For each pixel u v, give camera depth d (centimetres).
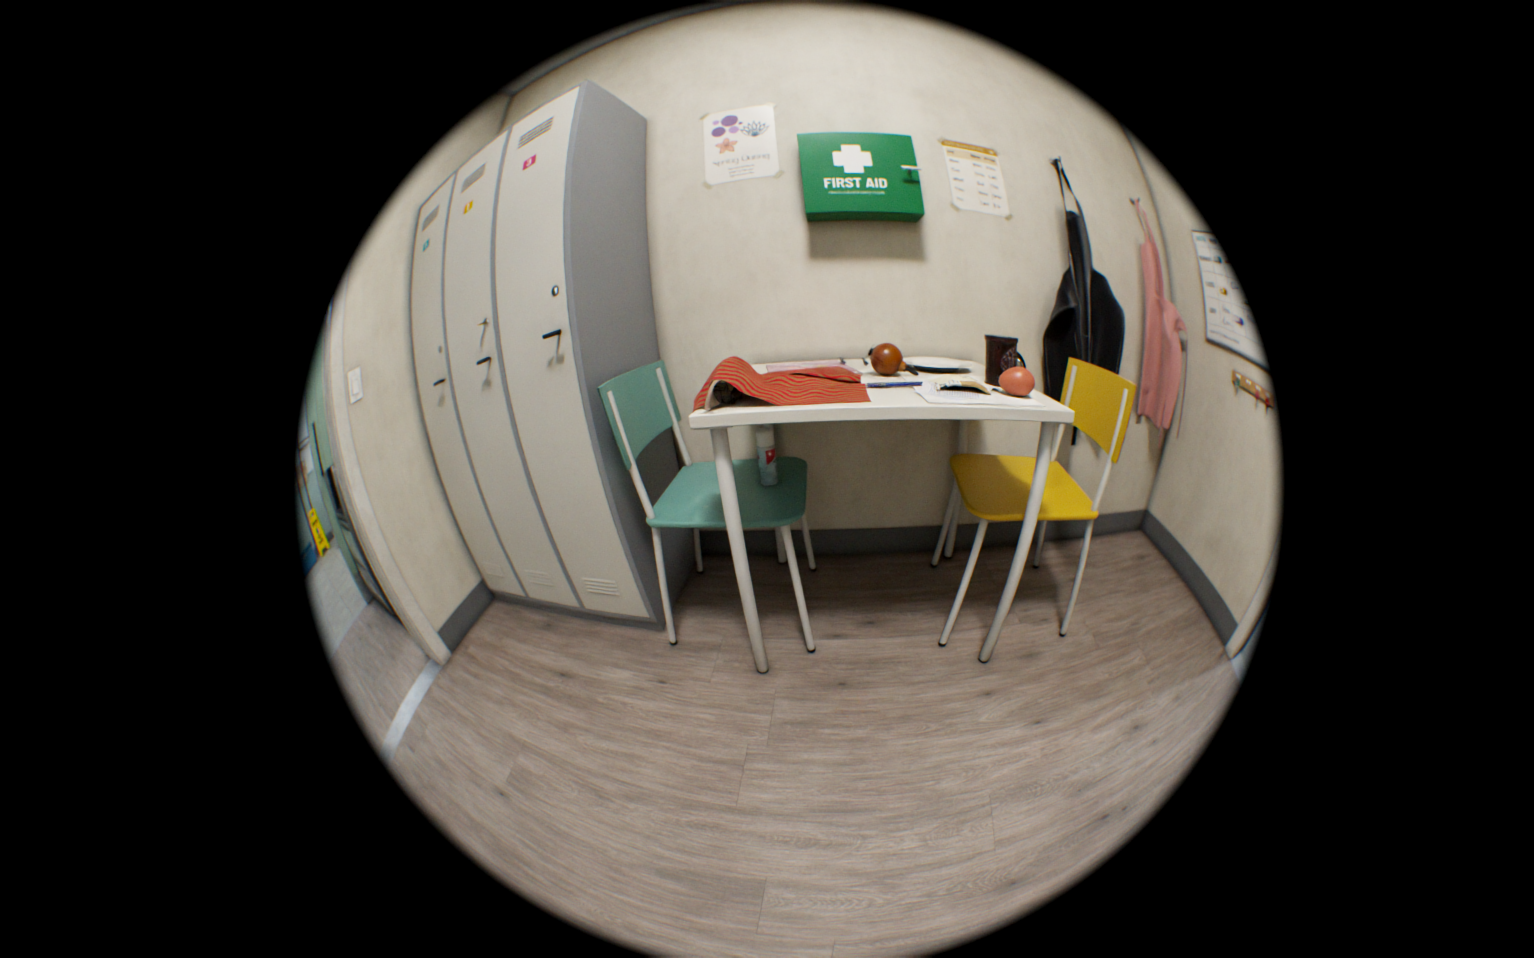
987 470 100.9
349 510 54.8
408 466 82.1
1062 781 48.2
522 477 92.9
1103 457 117.3
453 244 59.1
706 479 110.0
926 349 110.9
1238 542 51.7
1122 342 83.8
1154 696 54.4
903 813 55.4
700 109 75.2
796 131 79.9
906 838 48.9
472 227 57.5
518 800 48.7
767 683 95.5
